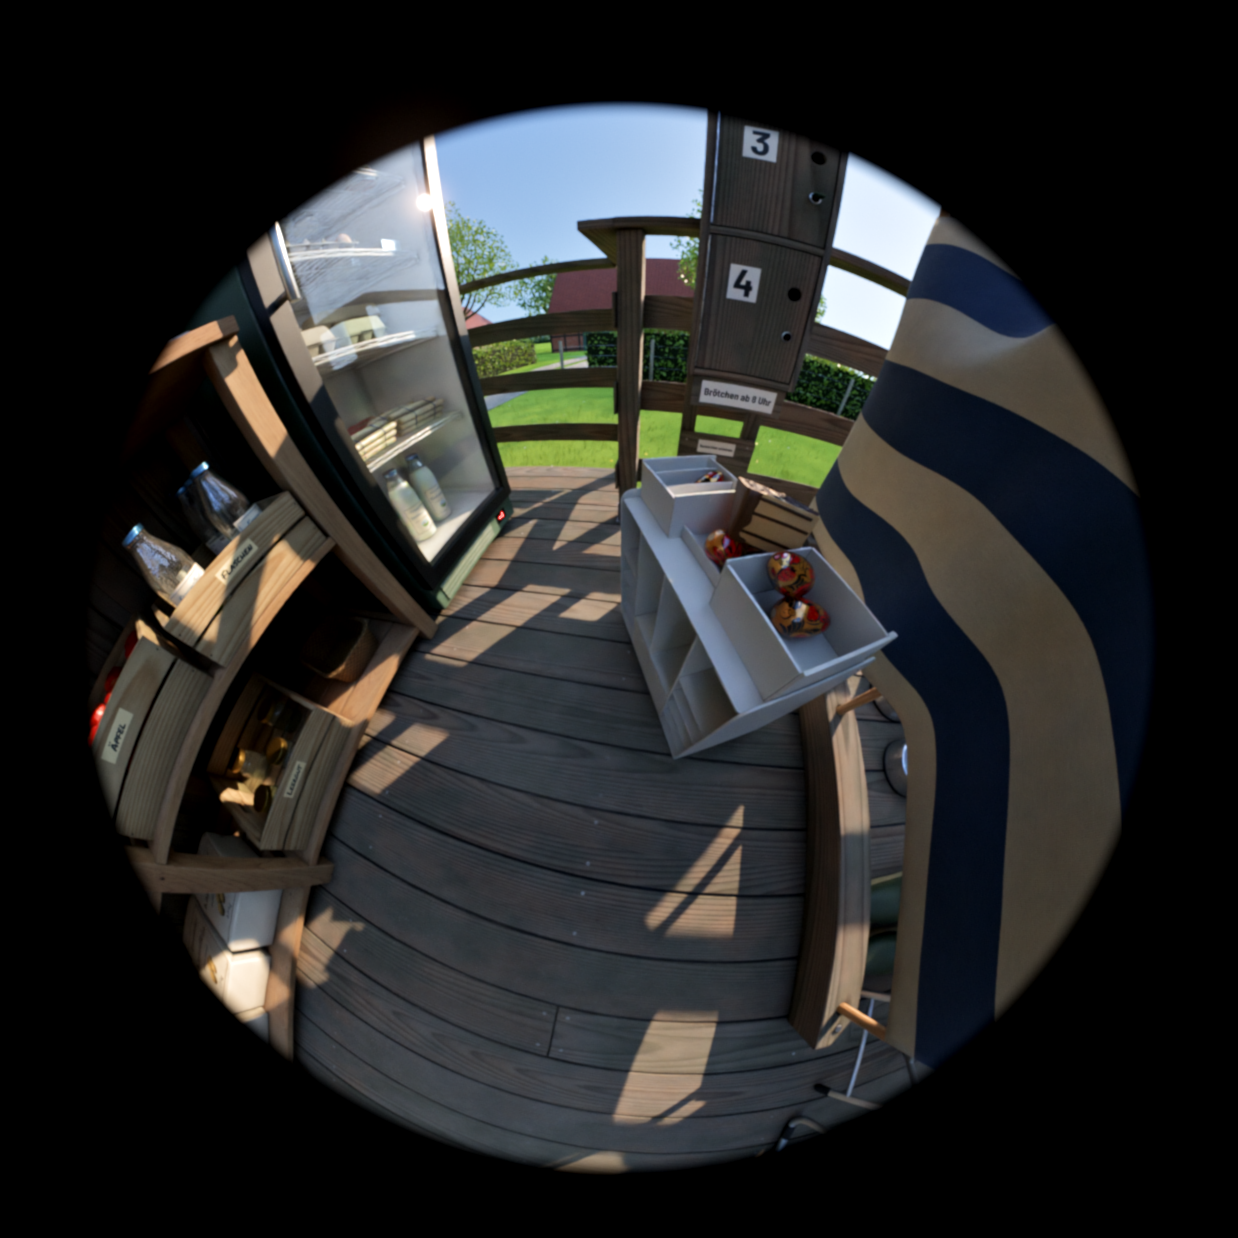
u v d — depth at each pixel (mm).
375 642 667
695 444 737
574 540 1052
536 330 854
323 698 588
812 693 326
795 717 651
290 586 349
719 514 405
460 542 807
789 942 363
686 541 412
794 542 301
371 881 408
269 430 223
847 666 260
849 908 313
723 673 291
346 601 896
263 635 565
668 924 410
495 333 859
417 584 714
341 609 794
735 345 398
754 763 592
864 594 470
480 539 933
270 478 386
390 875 426
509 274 596
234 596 247
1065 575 104
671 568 384
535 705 677
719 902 430
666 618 487
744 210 166
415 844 475
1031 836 86
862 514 462
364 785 535
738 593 276
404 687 696
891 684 389
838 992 220
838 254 233
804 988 274
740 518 302
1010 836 111
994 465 173
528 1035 257
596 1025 282
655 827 522
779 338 361
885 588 408
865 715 642
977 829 159
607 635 797
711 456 452
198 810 274
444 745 611
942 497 277
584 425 1244
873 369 477
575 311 780
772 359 402
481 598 883
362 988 246
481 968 339
